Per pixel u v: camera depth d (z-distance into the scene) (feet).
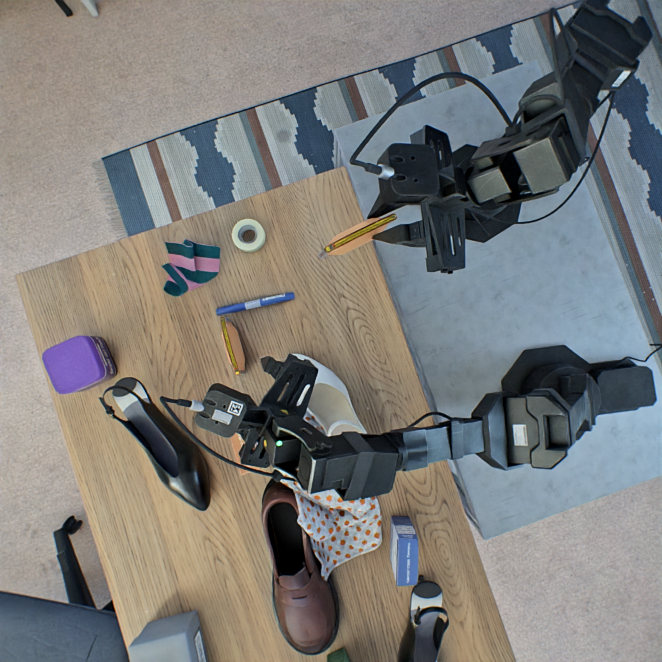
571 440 2.004
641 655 4.943
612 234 5.160
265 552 2.595
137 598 2.582
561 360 3.210
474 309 3.258
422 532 2.600
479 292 3.264
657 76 5.252
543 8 5.312
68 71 5.274
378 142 3.320
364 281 2.673
